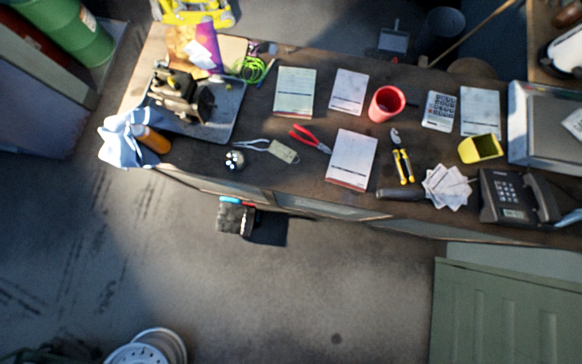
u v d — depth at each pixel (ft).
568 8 3.013
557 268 3.051
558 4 3.288
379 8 7.066
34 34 5.751
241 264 5.514
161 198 5.848
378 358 5.099
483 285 4.096
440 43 6.127
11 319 5.269
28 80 4.840
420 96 2.915
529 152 2.536
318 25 6.938
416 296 5.362
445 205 2.691
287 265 5.508
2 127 4.576
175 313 5.292
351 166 2.767
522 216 2.440
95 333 5.208
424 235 5.013
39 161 6.055
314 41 6.820
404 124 2.905
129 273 5.474
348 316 5.276
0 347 5.151
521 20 4.403
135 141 2.423
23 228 5.695
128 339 5.182
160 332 5.124
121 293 5.382
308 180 2.755
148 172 5.990
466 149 2.644
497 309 3.756
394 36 6.842
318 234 5.658
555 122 2.572
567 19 3.053
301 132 2.883
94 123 6.279
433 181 2.667
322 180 2.755
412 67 3.076
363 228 5.687
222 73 2.964
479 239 3.830
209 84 3.021
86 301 5.347
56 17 5.237
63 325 5.242
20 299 5.357
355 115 2.931
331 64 3.087
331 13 7.029
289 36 6.857
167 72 2.394
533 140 2.529
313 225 5.703
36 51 4.771
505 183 2.614
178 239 5.636
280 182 2.750
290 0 7.132
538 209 2.450
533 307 3.246
